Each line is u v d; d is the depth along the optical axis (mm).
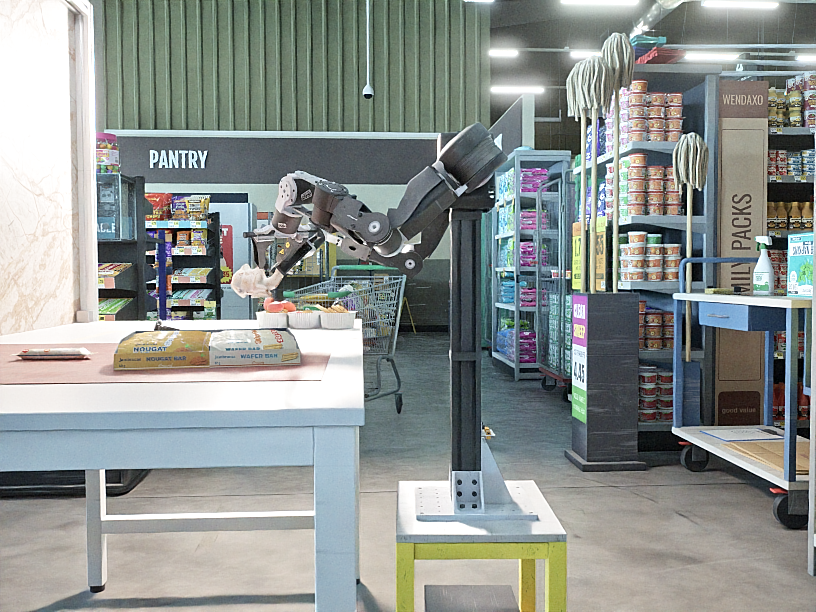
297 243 1610
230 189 12221
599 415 3675
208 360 1129
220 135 12177
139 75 12109
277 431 798
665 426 4055
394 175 12370
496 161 1362
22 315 1875
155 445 791
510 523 1465
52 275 2059
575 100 3795
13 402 835
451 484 1574
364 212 1398
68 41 2182
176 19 12118
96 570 2282
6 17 1799
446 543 1408
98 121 8903
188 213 5331
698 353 4052
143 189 3591
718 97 4005
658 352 4036
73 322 2208
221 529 2300
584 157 3825
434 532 1416
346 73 12341
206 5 12143
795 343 2725
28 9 1919
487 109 12528
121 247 3591
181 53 12139
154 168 12094
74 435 786
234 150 12172
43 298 2000
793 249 3036
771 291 3530
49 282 2039
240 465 797
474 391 1557
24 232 1889
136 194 3573
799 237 2991
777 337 4178
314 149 12262
